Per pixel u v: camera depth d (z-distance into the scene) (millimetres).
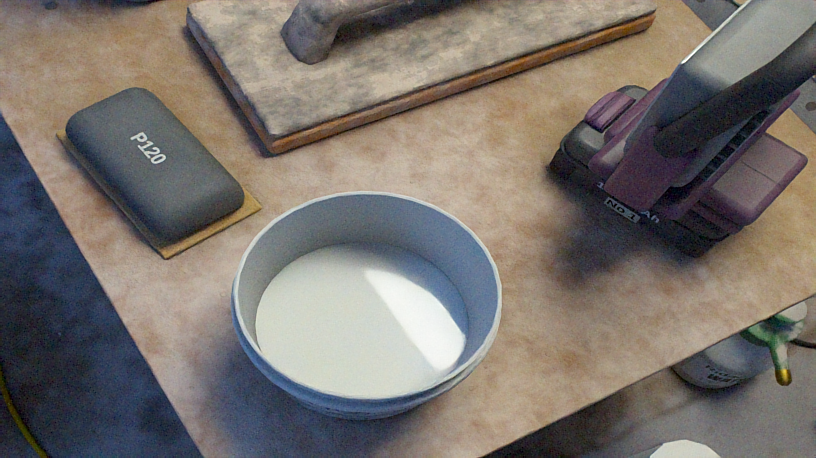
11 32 633
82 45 631
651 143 451
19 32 633
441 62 609
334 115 588
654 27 668
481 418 535
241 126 611
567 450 1342
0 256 1421
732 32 422
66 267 1419
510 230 589
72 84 617
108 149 560
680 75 419
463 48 615
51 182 584
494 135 619
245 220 581
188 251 569
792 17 428
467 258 490
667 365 556
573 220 595
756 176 532
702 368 1318
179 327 548
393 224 508
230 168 596
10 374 1341
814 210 609
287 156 603
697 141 424
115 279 558
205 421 524
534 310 566
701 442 1358
